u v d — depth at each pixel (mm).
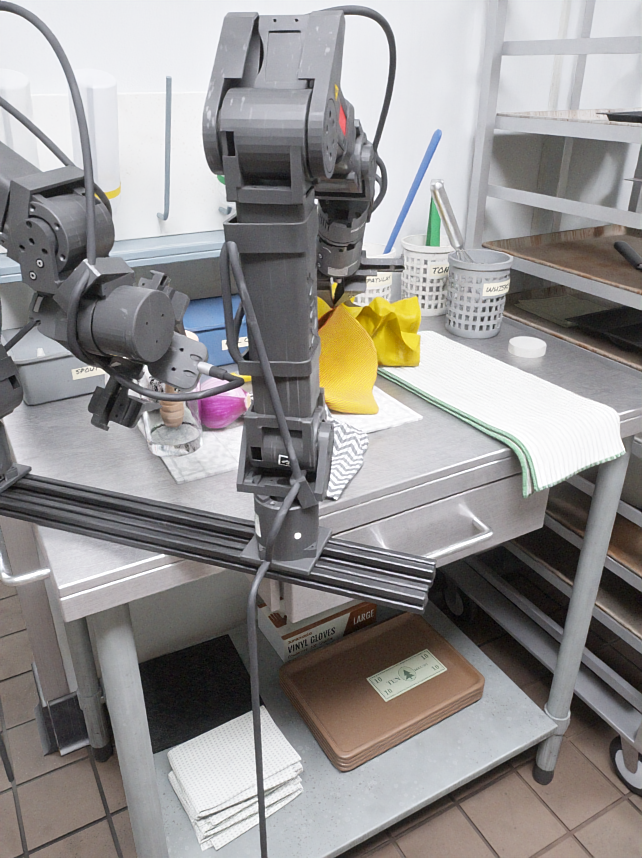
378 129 752
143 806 875
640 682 1695
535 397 1007
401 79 1286
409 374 1078
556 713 1352
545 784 1448
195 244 1070
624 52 1087
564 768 1487
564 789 1444
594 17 1440
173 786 1201
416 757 1284
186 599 1540
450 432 930
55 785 1451
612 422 956
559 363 1147
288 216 500
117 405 703
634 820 1385
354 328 997
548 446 891
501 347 1213
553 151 1531
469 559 1756
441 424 951
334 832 1158
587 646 1801
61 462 859
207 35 1095
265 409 600
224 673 1456
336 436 877
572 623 1252
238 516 756
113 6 1018
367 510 811
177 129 1115
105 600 684
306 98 463
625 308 1470
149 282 725
